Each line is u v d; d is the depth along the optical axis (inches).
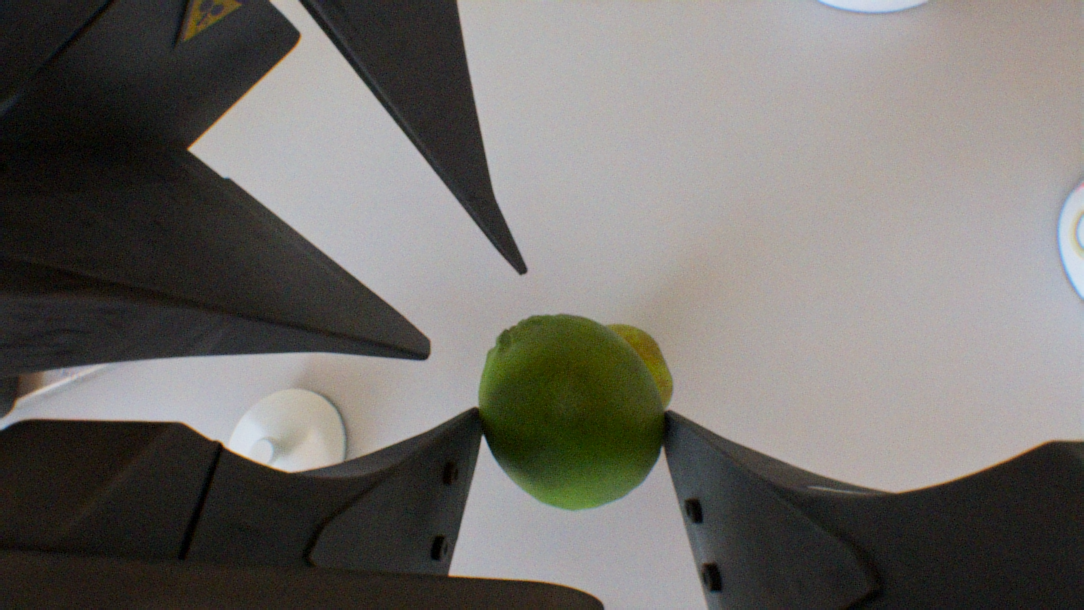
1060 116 10.77
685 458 4.51
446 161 2.69
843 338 9.56
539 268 10.70
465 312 10.51
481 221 3.39
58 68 2.05
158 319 2.25
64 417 10.55
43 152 2.34
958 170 10.56
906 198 10.45
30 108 2.12
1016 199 10.21
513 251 4.06
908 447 8.79
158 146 3.38
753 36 12.35
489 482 9.27
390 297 10.80
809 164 10.95
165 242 2.52
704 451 3.92
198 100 3.26
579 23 13.06
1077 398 8.81
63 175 2.33
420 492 3.60
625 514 8.85
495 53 12.98
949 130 10.91
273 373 10.44
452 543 4.54
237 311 2.59
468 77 2.33
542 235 10.97
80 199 2.24
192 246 2.70
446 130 2.51
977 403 8.93
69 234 2.01
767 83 11.82
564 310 10.31
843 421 9.05
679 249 10.54
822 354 9.50
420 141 2.46
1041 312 9.38
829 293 9.90
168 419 10.31
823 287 9.95
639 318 10.10
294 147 12.52
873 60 11.75
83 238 2.05
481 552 8.86
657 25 12.78
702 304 10.07
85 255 1.99
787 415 9.17
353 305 3.99
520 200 11.34
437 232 11.26
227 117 13.10
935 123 11.00
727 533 3.47
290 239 3.99
